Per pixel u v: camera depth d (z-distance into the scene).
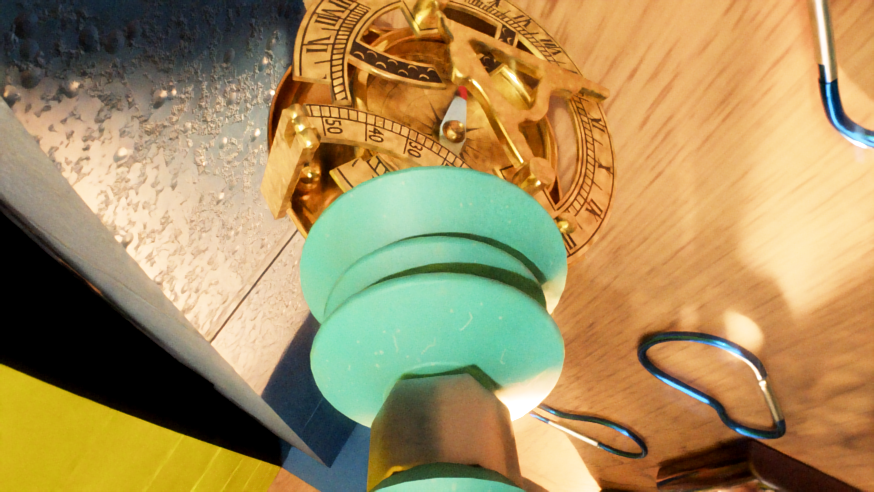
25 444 0.314
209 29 0.112
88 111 0.092
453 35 0.096
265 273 0.224
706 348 0.192
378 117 0.083
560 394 0.309
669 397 0.240
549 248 0.056
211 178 0.146
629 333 0.212
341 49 0.088
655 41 0.108
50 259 0.381
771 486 0.219
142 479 0.539
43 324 0.567
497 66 0.105
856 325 0.141
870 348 0.144
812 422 0.194
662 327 0.196
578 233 0.098
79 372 0.494
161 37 0.100
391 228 0.051
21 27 0.070
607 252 0.176
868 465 0.197
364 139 0.081
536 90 0.102
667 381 0.218
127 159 0.109
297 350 0.355
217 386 0.605
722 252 0.148
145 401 0.591
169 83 0.110
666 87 0.115
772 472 0.221
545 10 0.115
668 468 0.308
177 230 0.143
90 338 0.611
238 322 0.224
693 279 0.164
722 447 0.256
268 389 0.335
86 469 0.410
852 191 0.109
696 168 0.129
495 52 0.101
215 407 1.331
